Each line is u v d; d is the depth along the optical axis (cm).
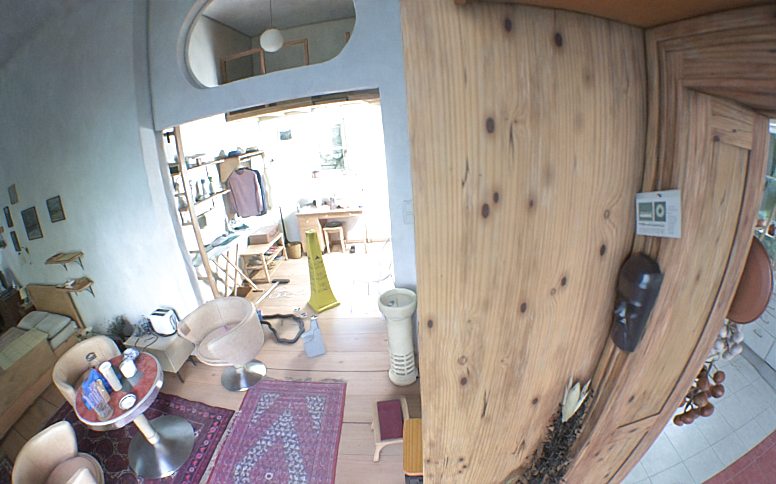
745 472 82.9
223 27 328.3
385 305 209.7
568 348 77.8
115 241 216.9
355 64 184.8
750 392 135.8
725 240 52.1
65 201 201.7
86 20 136.7
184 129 282.4
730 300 57.9
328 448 182.1
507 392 84.2
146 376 152.0
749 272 52.2
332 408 216.4
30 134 171.3
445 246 66.8
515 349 77.6
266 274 416.7
